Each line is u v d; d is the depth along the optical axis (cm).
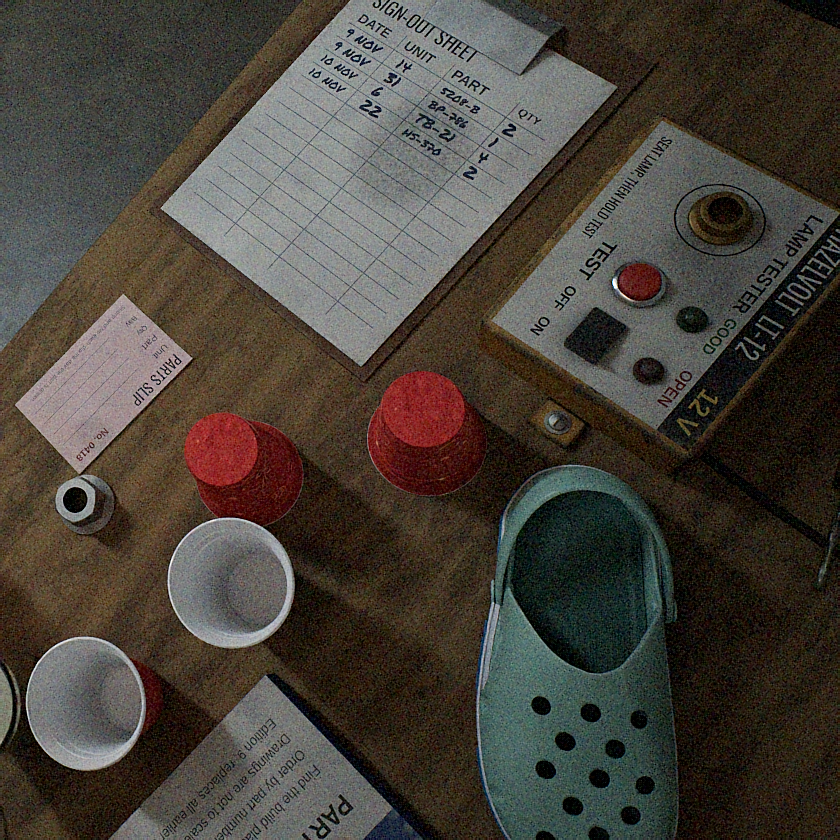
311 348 78.8
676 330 65.0
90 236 173.8
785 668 63.1
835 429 65.9
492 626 66.4
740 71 74.3
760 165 66.6
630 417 64.5
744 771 62.2
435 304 76.4
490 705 63.8
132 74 180.6
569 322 67.3
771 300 63.7
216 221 84.0
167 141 174.3
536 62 79.0
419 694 69.3
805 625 63.4
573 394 67.2
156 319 83.8
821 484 65.2
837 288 63.0
